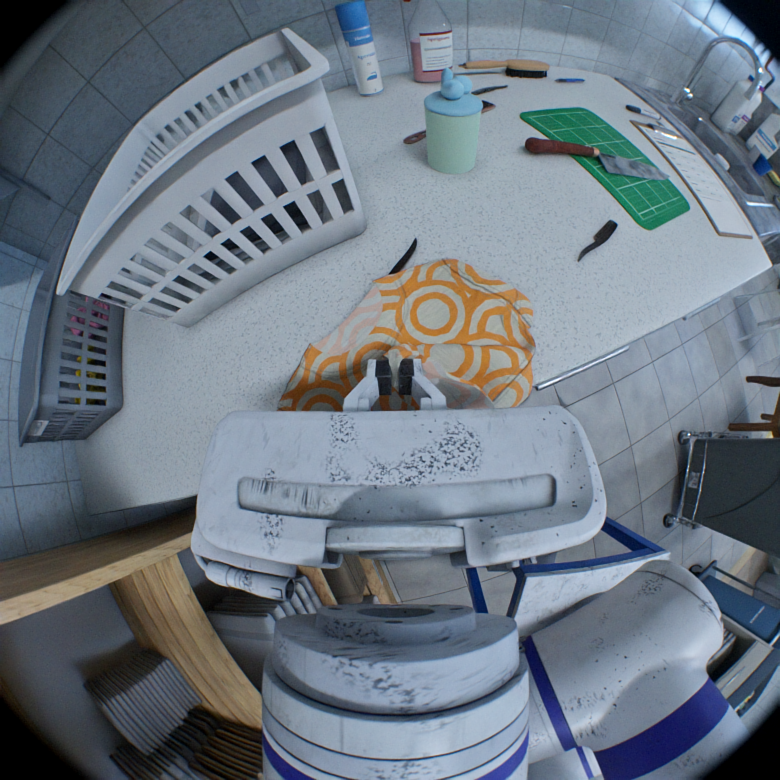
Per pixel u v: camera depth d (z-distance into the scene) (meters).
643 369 0.956
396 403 0.201
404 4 0.163
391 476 0.104
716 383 0.837
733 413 0.778
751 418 0.723
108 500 0.302
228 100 0.280
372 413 0.125
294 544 0.084
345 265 0.268
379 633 0.055
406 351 0.160
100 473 0.313
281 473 0.105
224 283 0.251
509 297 0.222
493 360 0.213
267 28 0.160
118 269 0.146
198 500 0.094
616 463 0.934
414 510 0.096
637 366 0.965
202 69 0.185
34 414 0.147
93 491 0.316
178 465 0.275
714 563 0.564
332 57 0.267
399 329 0.245
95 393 0.253
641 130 0.227
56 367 0.185
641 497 0.880
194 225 0.160
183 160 0.102
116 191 0.170
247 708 0.193
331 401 0.247
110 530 0.369
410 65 0.319
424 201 0.265
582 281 0.227
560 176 0.244
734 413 0.776
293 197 0.183
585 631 0.090
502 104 0.275
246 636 0.368
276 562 0.090
